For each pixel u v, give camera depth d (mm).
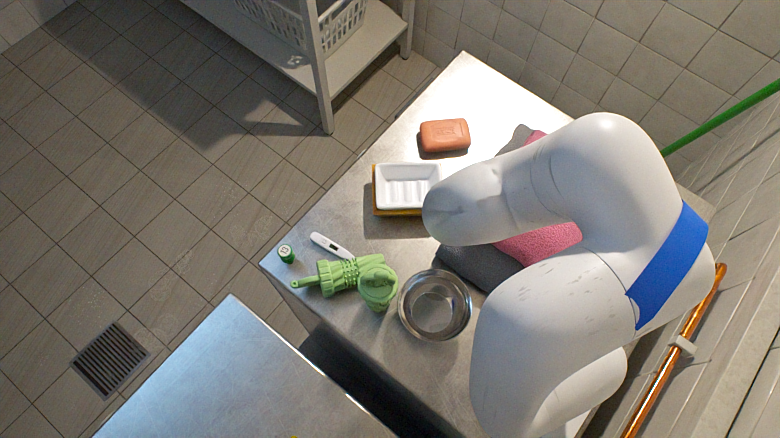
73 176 1955
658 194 337
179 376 754
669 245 333
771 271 608
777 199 840
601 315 323
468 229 472
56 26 2238
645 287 329
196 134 2041
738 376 549
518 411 386
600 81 1688
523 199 425
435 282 801
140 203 1918
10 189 1927
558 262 347
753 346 562
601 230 353
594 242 356
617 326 327
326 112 1897
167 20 2266
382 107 2114
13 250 1834
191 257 1840
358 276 780
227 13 2002
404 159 907
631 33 1482
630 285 328
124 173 1966
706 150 1614
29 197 1917
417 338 785
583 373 494
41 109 2069
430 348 779
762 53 1288
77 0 2298
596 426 880
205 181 1961
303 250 836
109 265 1821
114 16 2268
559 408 487
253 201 1933
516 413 391
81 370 1679
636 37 1481
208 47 2216
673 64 1469
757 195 935
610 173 339
